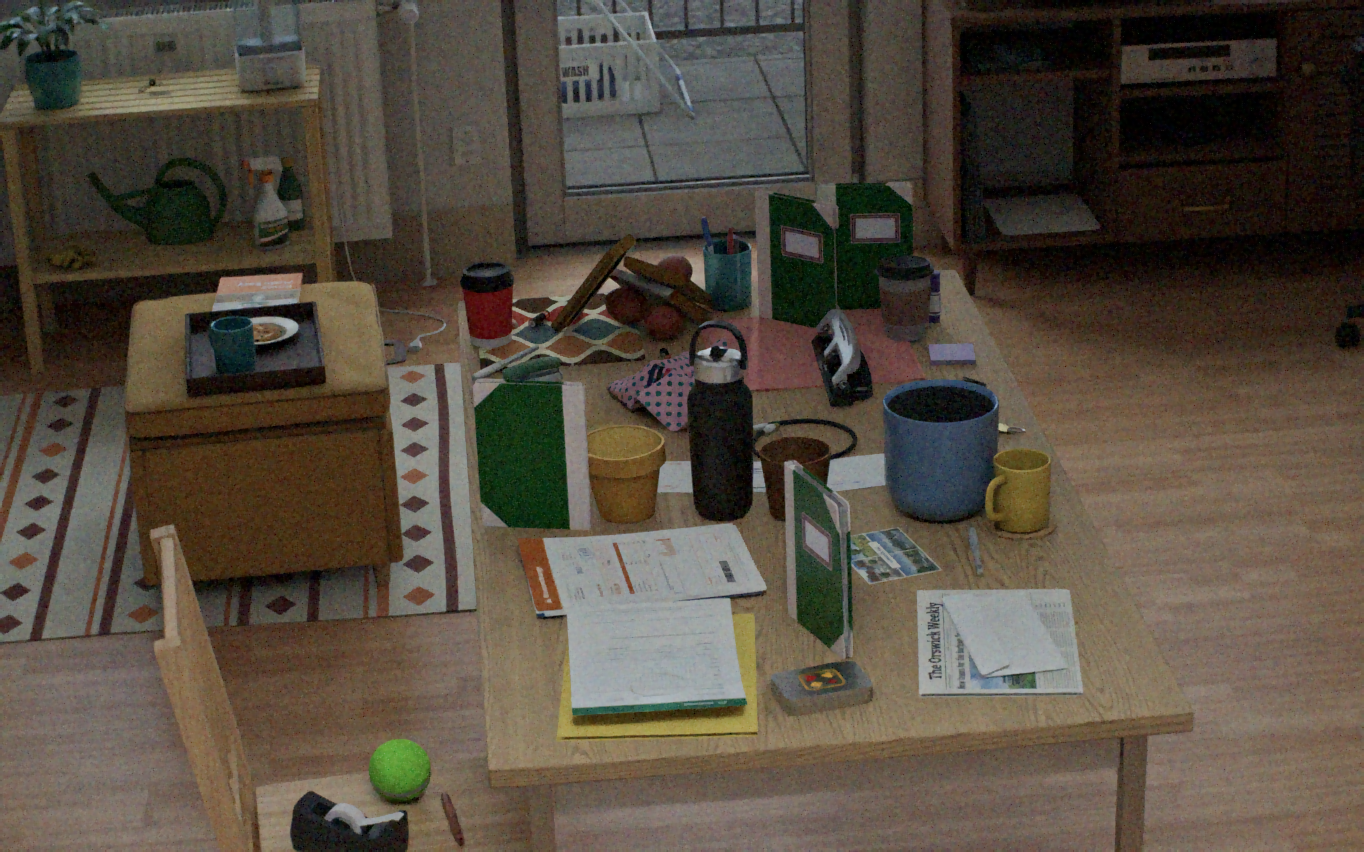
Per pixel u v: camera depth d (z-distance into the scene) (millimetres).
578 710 3449
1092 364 6444
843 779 3482
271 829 3828
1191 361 6439
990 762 3492
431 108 6980
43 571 5639
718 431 3921
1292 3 6594
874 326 4649
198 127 6815
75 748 4977
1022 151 7160
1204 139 6800
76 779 4875
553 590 3791
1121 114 7068
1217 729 4884
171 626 3489
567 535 3967
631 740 3427
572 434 3924
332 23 6745
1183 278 6936
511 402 3921
